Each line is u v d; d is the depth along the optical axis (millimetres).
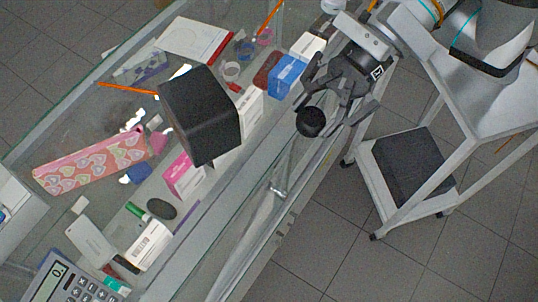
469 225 1610
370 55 519
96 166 589
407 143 1446
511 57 494
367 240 1575
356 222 1615
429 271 1507
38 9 2305
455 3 504
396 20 468
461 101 813
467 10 524
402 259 1534
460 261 1527
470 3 526
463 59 552
